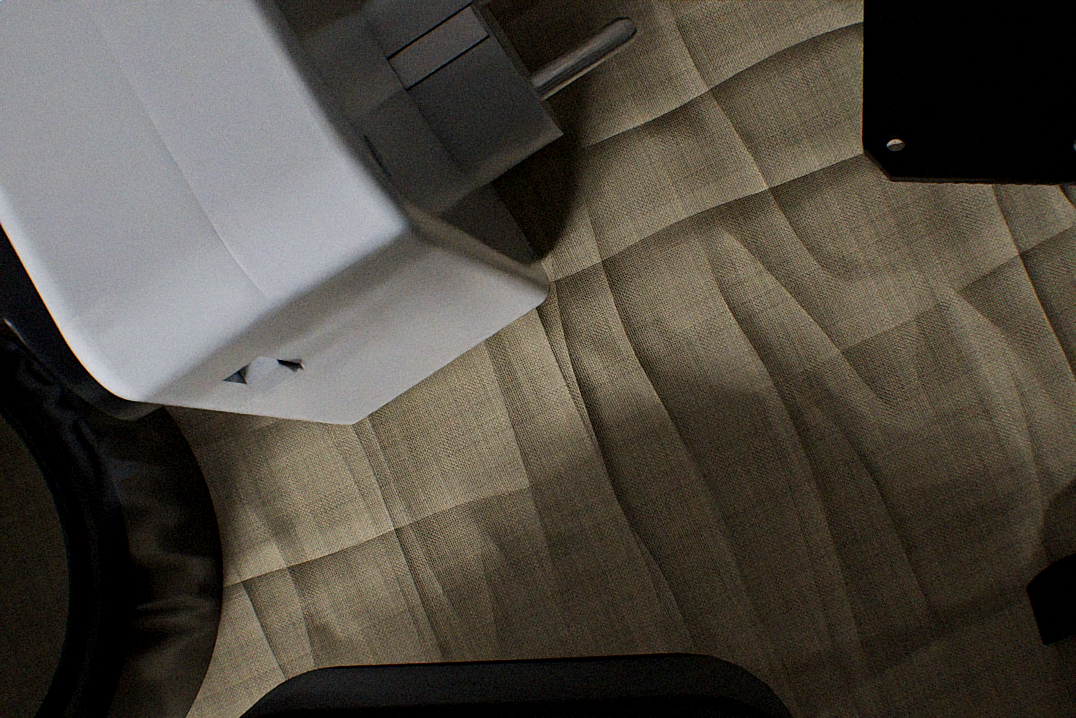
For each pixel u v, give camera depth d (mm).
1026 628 356
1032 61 347
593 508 369
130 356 258
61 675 332
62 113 258
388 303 295
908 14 351
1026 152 346
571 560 369
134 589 335
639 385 369
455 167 333
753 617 363
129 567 334
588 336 371
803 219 366
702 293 368
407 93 332
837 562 362
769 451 365
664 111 371
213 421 381
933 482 360
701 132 370
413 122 316
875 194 364
